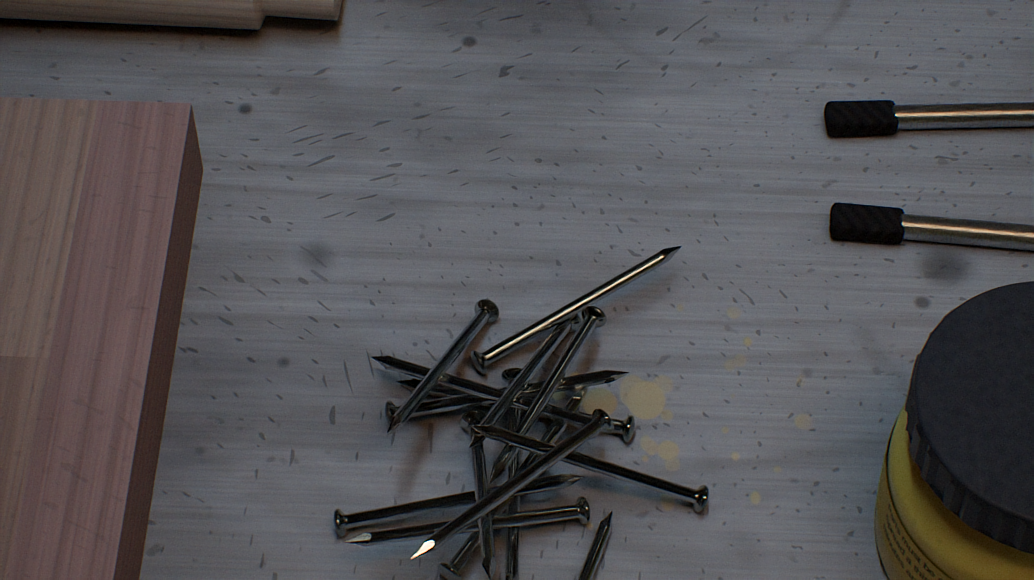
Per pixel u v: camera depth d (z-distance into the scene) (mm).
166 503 710
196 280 758
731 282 757
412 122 797
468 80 807
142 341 703
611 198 777
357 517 698
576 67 811
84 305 711
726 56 813
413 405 697
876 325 746
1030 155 787
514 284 757
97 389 693
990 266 760
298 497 711
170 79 808
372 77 808
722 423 725
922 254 763
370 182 781
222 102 802
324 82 807
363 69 811
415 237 768
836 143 790
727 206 775
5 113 756
